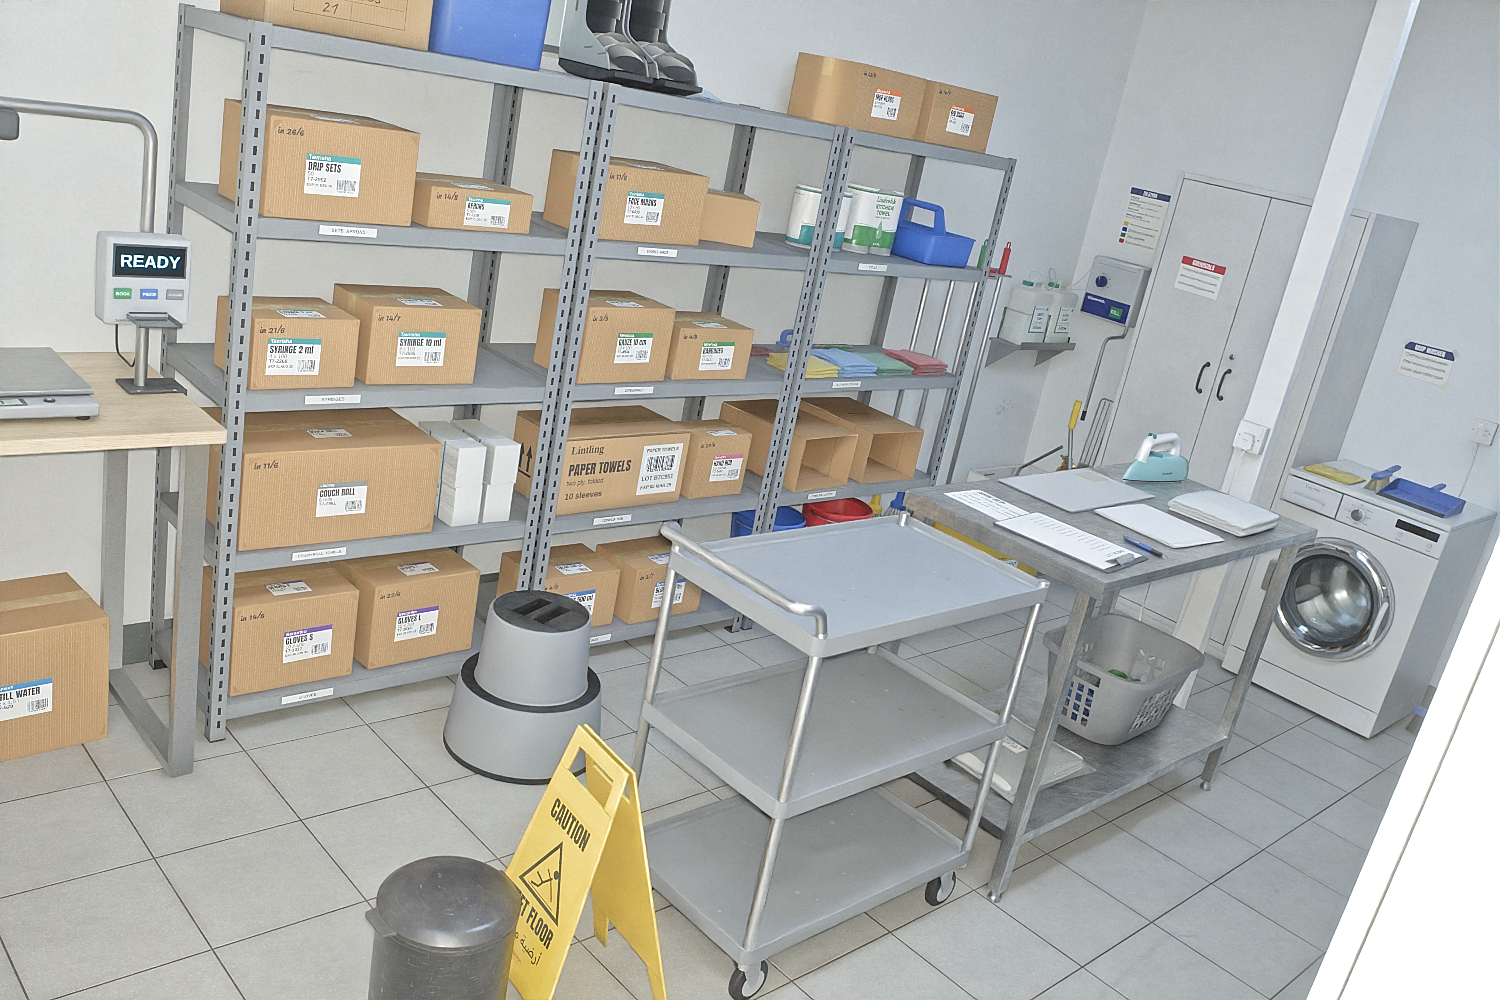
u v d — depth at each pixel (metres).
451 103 3.399
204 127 2.986
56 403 2.492
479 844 2.915
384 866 2.770
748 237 3.828
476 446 3.363
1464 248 4.592
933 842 3.025
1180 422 5.000
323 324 2.924
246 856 2.706
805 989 2.659
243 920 2.517
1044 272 5.627
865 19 4.324
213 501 3.076
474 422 3.566
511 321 3.793
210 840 2.732
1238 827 3.697
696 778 3.378
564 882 2.294
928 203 4.459
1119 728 3.563
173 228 3.004
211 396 2.876
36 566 3.091
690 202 3.558
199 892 2.568
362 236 2.867
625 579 3.966
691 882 2.689
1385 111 4.749
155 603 3.284
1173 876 3.370
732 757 2.533
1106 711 3.534
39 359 2.686
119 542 3.145
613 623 3.963
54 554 3.111
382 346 3.067
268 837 2.783
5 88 2.672
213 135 3.007
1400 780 0.802
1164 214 5.441
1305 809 3.888
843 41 4.292
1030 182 5.311
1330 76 4.885
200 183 2.991
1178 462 3.777
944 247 4.371
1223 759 4.116
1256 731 4.380
